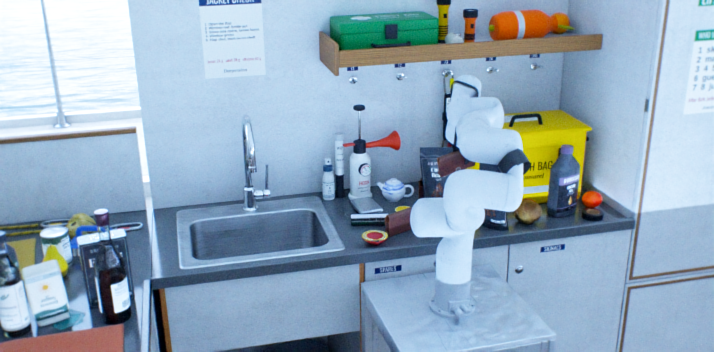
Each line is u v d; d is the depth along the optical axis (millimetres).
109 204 2547
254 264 2162
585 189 2688
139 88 2434
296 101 2571
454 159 2230
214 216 2518
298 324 2269
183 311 2164
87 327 1891
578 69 2660
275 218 2554
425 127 2717
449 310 2022
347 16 2470
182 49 2422
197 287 2148
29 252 2283
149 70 2422
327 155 2668
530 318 2014
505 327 1975
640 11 2275
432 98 2684
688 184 2421
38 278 1851
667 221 2454
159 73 2432
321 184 2702
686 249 2514
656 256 2495
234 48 2459
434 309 2047
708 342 2688
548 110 2701
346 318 2300
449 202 1671
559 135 2483
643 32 2271
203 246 2522
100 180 2511
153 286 2102
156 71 2428
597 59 2533
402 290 2167
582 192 2662
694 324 2642
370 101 2633
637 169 2379
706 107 2332
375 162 2720
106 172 2506
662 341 2635
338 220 2475
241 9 2421
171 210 2578
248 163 2506
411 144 2728
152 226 2457
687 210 2457
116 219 2515
